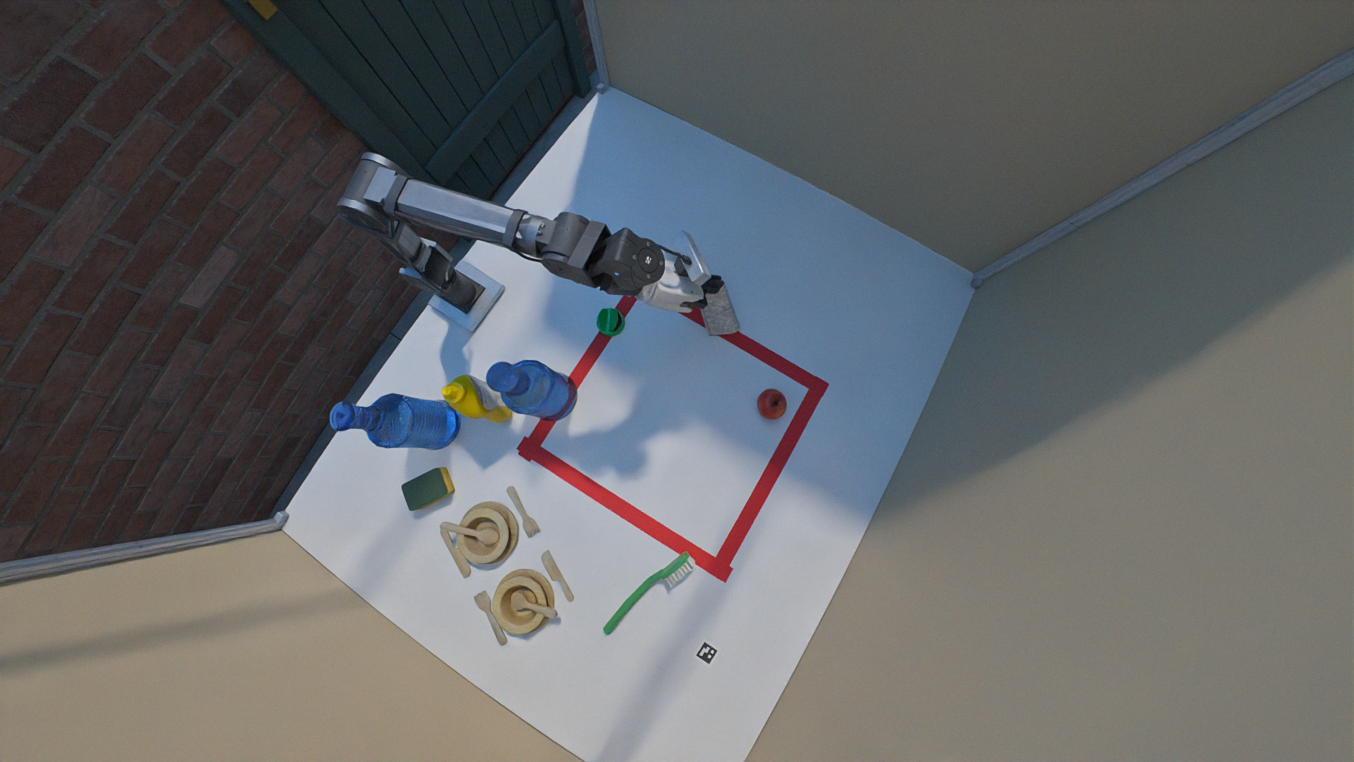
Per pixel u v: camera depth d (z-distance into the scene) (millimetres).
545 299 836
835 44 593
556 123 1895
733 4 620
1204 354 330
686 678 691
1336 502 201
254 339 1151
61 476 804
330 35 902
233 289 1028
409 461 765
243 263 1021
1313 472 219
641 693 685
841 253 862
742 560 733
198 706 388
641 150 913
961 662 408
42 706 295
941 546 539
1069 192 585
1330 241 262
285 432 1414
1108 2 373
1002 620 392
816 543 740
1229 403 291
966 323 810
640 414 788
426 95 1235
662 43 763
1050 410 484
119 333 818
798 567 731
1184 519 284
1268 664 196
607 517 748
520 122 1685
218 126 815
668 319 828
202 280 944
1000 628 389
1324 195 278
